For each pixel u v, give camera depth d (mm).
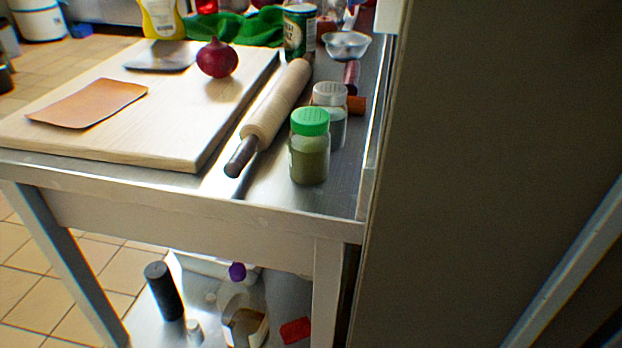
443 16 187
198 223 560
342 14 937
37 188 598
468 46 194
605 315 294
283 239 540
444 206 262
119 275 1381
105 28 3799
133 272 1394
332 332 624
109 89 615
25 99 2494
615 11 170
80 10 3507
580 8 172
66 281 725
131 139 500
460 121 220
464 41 192
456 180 246
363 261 320
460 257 289
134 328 937
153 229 595
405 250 298
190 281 1056
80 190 492
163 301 896
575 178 226
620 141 206
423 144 235
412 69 207
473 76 202
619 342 315
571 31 179
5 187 571
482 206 255
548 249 265
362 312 364
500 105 209
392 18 387
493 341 348
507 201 248
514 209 250
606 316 295
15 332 1190
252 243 562
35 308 1261
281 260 572
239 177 476
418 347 382
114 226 614
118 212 588
